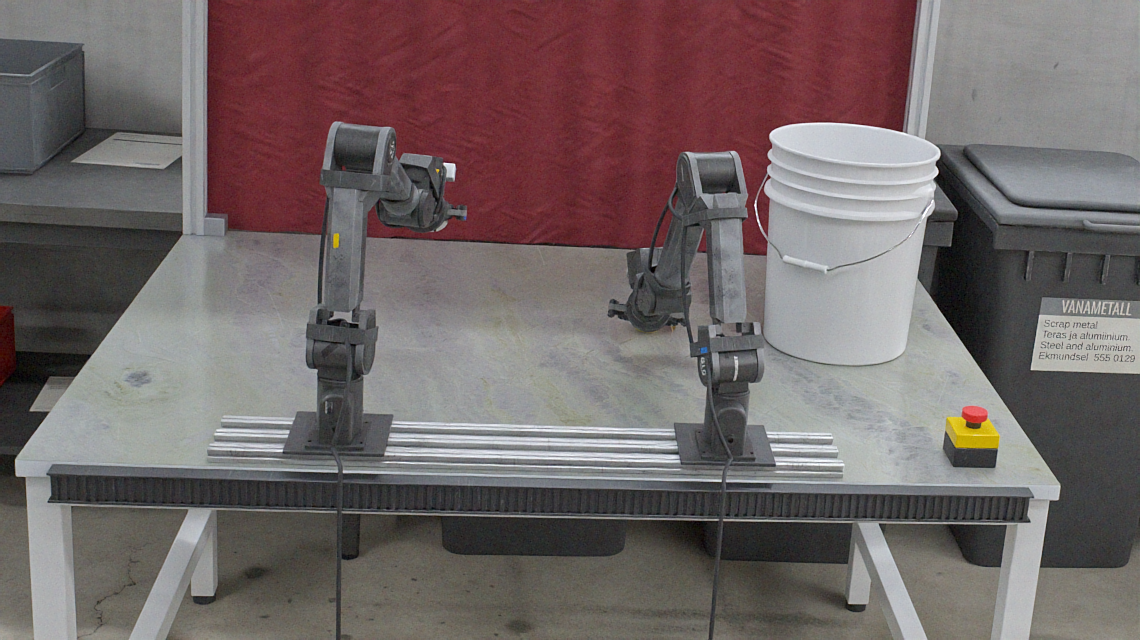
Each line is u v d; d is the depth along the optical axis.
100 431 2.219
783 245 2.753
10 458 3.843
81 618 3.195
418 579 3.494
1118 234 3.567
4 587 3.274
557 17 3.170
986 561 3.802
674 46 3.213
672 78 3.230
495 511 2.203
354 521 3.524
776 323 2.798
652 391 2.568
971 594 3.673
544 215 3.272
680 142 3.263
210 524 3.233
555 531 3.636
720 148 3.289
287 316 2.732
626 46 3.202
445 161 3.203
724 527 3.690
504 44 3.157
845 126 2.932
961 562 3.822
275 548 3.560
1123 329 3.656
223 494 2.134
